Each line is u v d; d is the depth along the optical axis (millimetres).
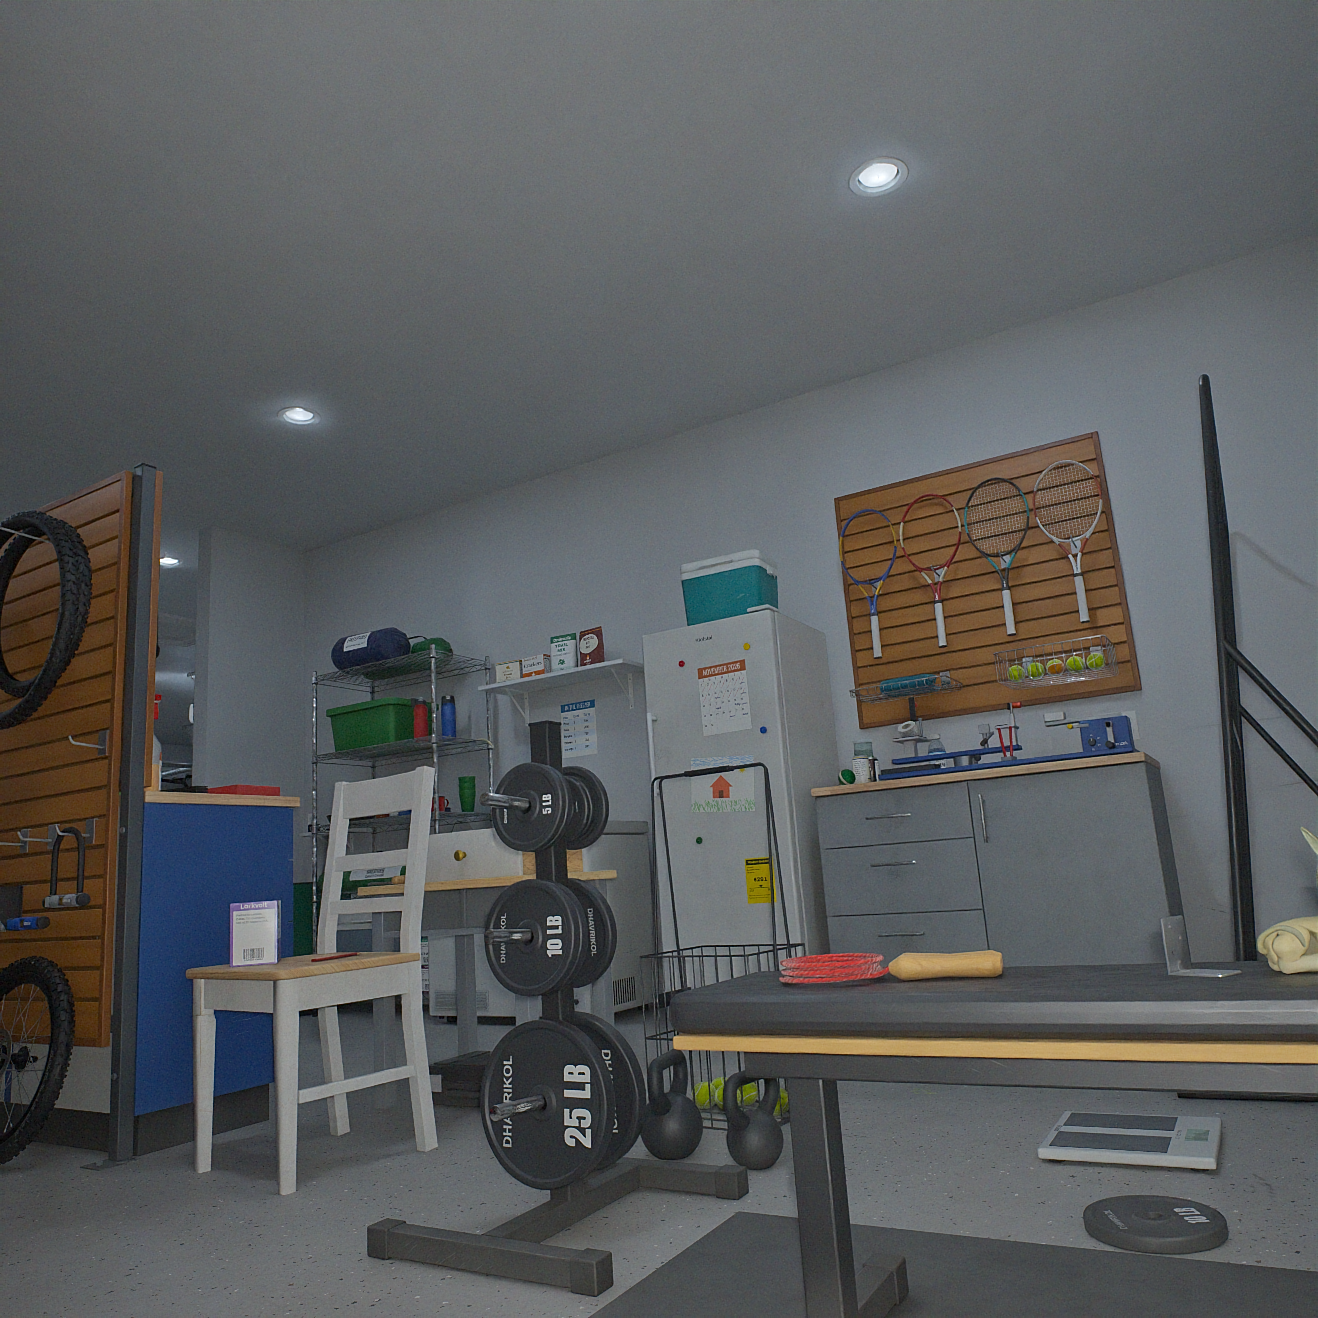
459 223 3407
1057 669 3816
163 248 3418
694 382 4636
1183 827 3740
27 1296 1592
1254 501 3774
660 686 4209
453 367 4350
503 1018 4646
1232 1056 939
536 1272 1514
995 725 4144
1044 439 4209
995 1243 1529
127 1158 2434
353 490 5590
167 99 2783
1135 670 3883
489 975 4459
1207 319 3949
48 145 2915
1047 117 3095
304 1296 1529
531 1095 1785
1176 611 3858
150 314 3794
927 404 4496
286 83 2761
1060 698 4009
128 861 2563
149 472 2798
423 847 2502
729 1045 1199
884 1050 1105
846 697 4492
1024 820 3486
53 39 2558
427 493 5708
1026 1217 1650
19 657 2939
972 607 4244
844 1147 2142
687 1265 1533
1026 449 4220
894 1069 1197
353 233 3417
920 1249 1528
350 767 6022
